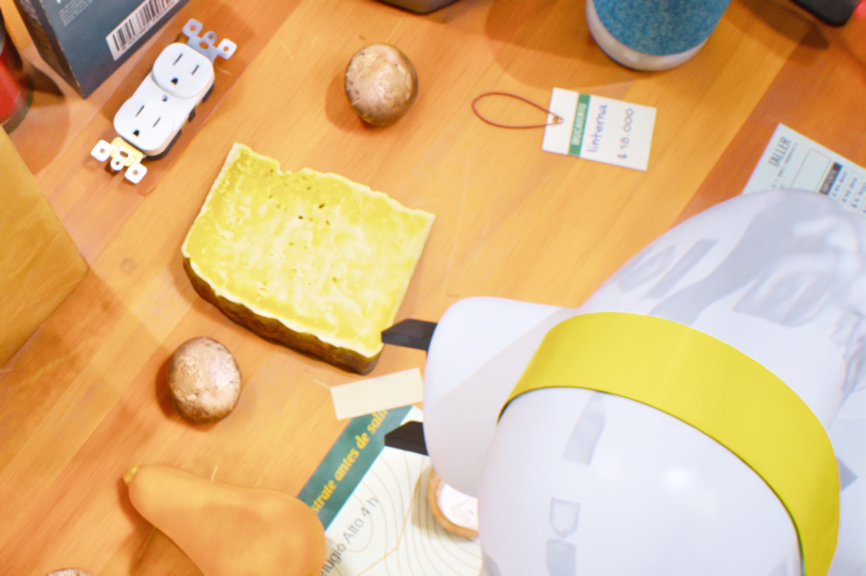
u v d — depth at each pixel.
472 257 0.844
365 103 0.843
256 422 0.839
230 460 0.836
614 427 0.339
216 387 0.813
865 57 0.838
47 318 0.873
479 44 0.875
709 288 0.377
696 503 0.329
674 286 0.383
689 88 0.849
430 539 0.808
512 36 0.874
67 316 0.871
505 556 0.358
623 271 0.406
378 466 0.822
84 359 0.863
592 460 0.337
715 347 0.345
